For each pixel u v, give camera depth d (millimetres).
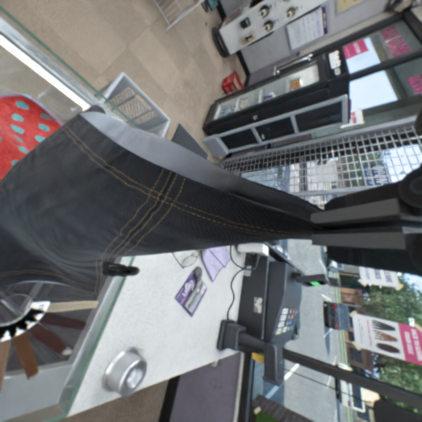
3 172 231
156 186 113
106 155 133
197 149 2252
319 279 754
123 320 387
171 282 504
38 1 1092
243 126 2184
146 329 428
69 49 1204
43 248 190
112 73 1436
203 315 601
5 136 237
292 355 1299
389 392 1023
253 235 102
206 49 2694
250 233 101
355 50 2803
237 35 2773
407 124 1698
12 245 245
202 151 2337
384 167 1589
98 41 1369
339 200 74
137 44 1665
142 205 120
